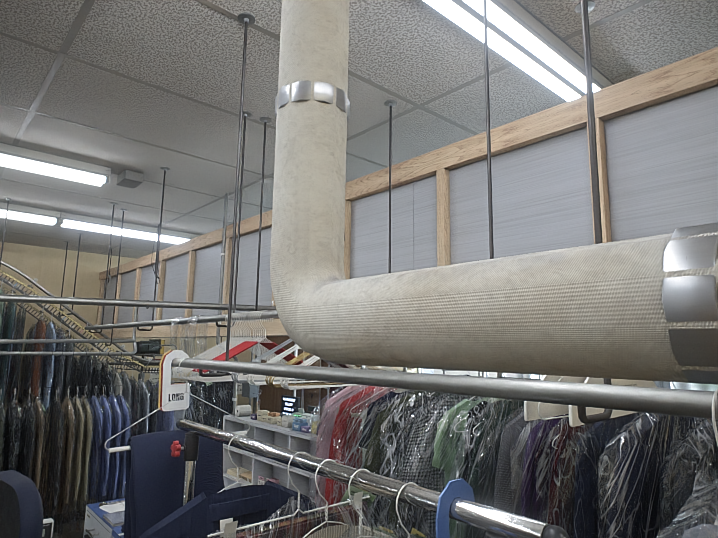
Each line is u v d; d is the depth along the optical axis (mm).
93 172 2873
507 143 1791
